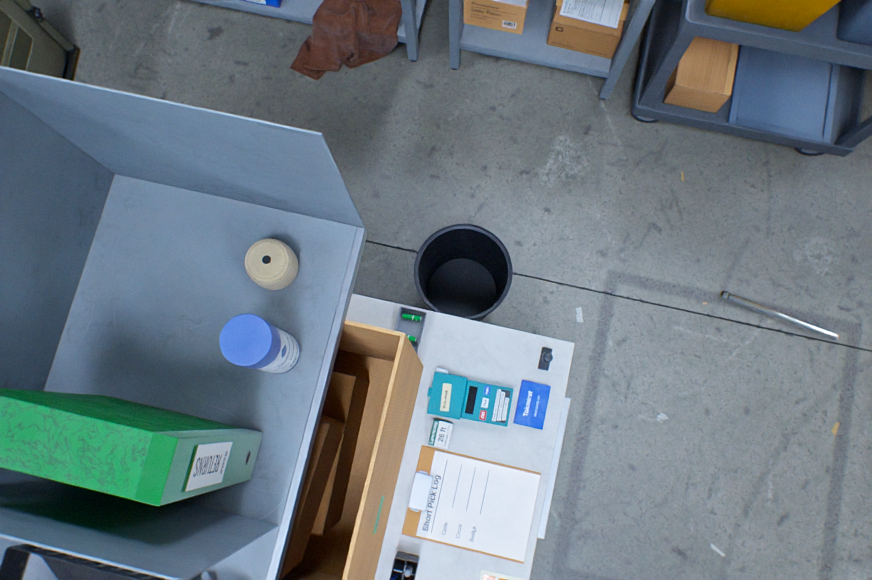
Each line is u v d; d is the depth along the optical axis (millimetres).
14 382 1085
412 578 1874
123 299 1192
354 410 1778
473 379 1975
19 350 1080
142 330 1181
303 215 1214
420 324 2005
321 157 894
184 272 1199
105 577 1103
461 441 1944
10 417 801
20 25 2841
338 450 1675
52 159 1058
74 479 786
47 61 3040
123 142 1031
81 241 1179
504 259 2617
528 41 2931
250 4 3035
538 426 1934
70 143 1093
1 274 1002
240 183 1107
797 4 2155
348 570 1157
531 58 2929
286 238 1207
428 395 1926
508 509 1903
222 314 1184
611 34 2745
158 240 1211
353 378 1707
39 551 1066
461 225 2612
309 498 1477
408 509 1909
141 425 833
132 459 789
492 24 2911
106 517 913
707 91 2782
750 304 2910
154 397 1160
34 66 2956
